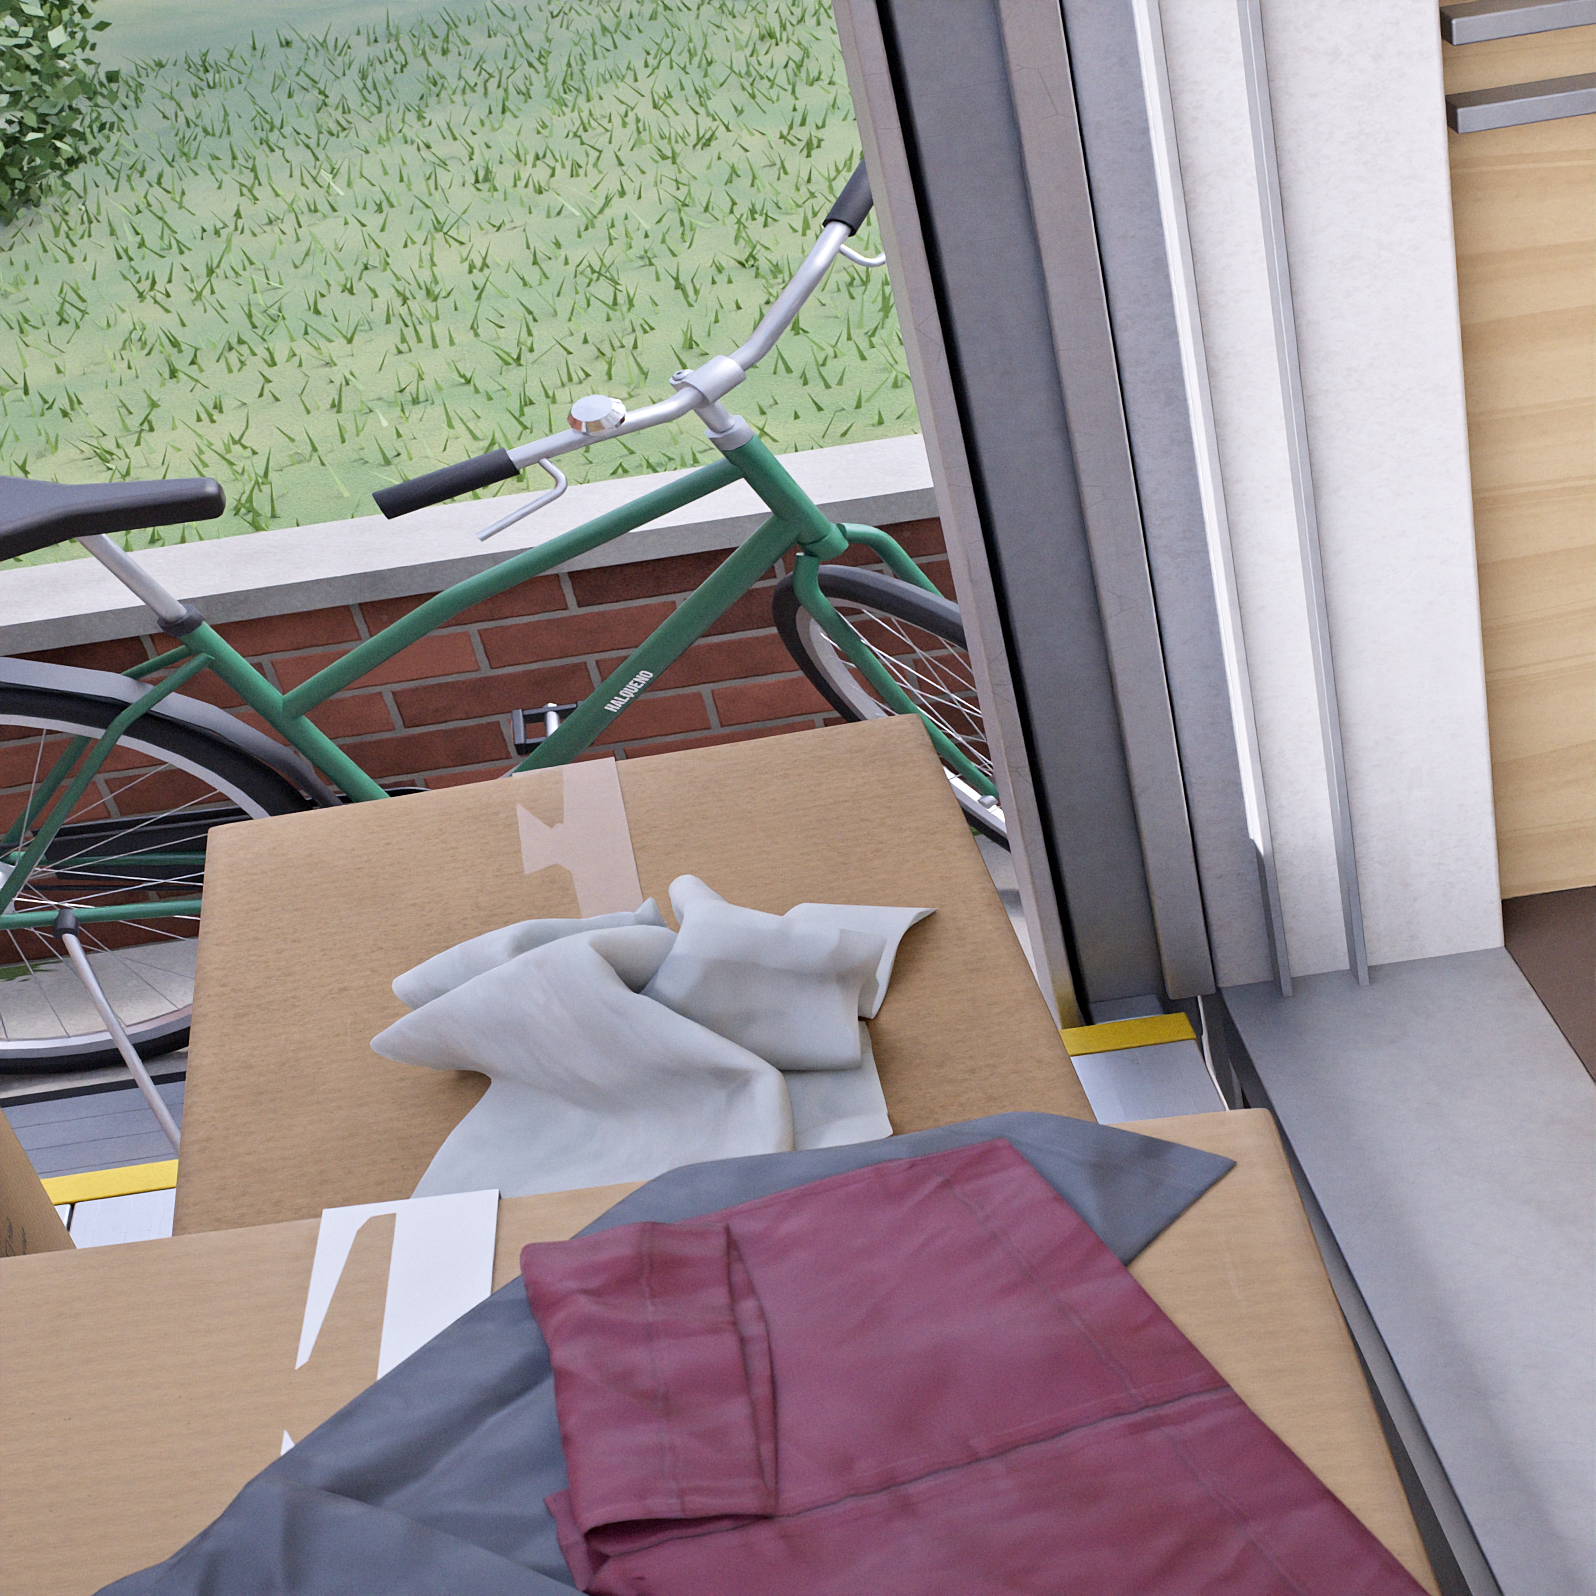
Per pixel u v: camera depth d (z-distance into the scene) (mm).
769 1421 699
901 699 2886
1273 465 1448
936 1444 686
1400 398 1430
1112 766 1571
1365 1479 663
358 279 5981
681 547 3177
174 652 2821
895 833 1292
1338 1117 1537
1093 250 1358
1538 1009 1603
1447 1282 1404
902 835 1289
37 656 3214
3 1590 693
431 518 3281
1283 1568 637
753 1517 668
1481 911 1647
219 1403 745
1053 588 1495
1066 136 1320
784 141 6470
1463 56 1374
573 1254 763
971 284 1381
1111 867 1616
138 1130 3110
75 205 6795
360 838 1361
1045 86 1304
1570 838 1686
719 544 3178
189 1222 1095
